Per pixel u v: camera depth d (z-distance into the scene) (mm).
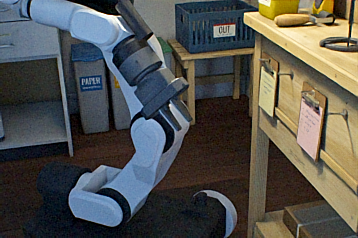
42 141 2507
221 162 2486
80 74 2659
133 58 1035
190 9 2926
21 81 2916
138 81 1059
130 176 1574
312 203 1681
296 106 1265
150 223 1756
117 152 2607
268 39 1388
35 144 2504
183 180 2339
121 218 1615
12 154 2539
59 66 2375
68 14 1091
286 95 1316
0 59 2295
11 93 2930
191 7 2922
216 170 2416
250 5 2809
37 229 1738
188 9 2922
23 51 2287
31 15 1131
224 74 3170
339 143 1077
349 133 1032
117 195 1611
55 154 2596
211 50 2753
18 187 2315
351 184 1035
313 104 1140
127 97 1457
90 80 2685
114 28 1029
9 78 2892
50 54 2323
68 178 1709
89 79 2681
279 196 2198
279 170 2402
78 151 2627
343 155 1066
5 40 2248
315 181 1211
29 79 2922
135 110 1464
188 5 2912
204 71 3200
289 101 1302
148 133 1417
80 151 2627
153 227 1734
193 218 1740
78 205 1659
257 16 1407
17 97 2948
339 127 1069
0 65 2849
